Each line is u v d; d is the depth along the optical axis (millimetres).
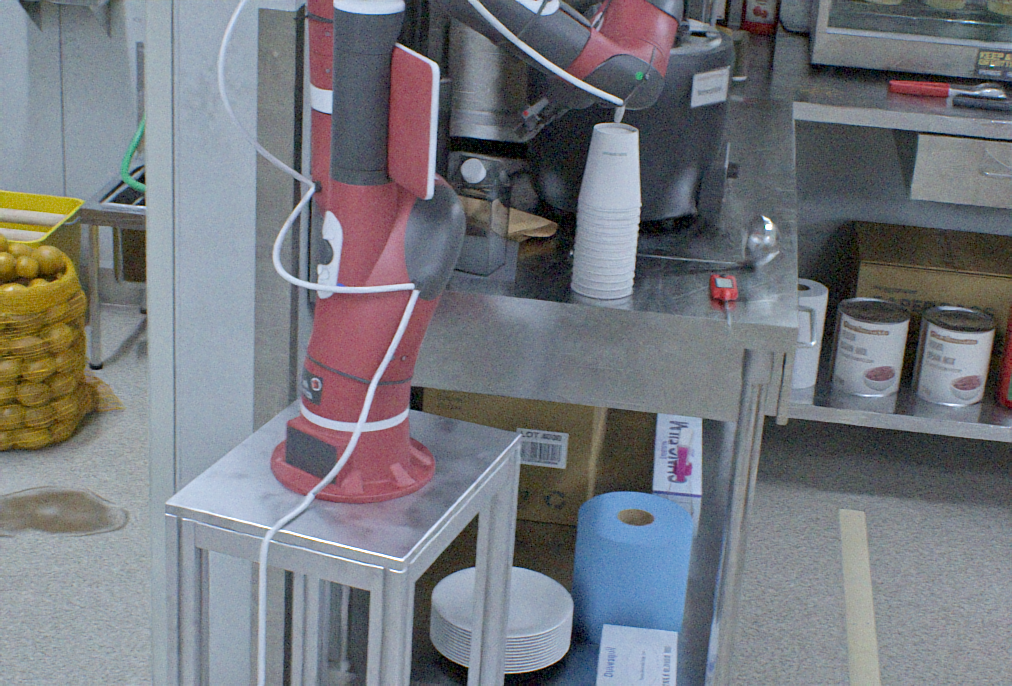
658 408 2778
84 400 4206
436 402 3437
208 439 2712
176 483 2746
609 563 3047
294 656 2759
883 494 4194
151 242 2603
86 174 4858
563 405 3404
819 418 4094
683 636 3149
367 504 2313
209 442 2714
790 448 4392
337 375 2293
